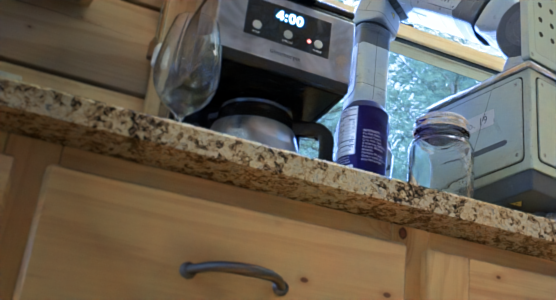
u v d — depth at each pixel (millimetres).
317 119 1392
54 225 835
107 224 861
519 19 1455
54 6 1569
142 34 1635
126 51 1605
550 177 1204
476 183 1244
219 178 955
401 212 1027
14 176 855
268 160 939
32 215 849
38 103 838
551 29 1321
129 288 848
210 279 892
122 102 1573
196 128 913
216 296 888
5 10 1519
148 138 880
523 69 1256
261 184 966
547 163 1201
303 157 963
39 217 831
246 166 926
